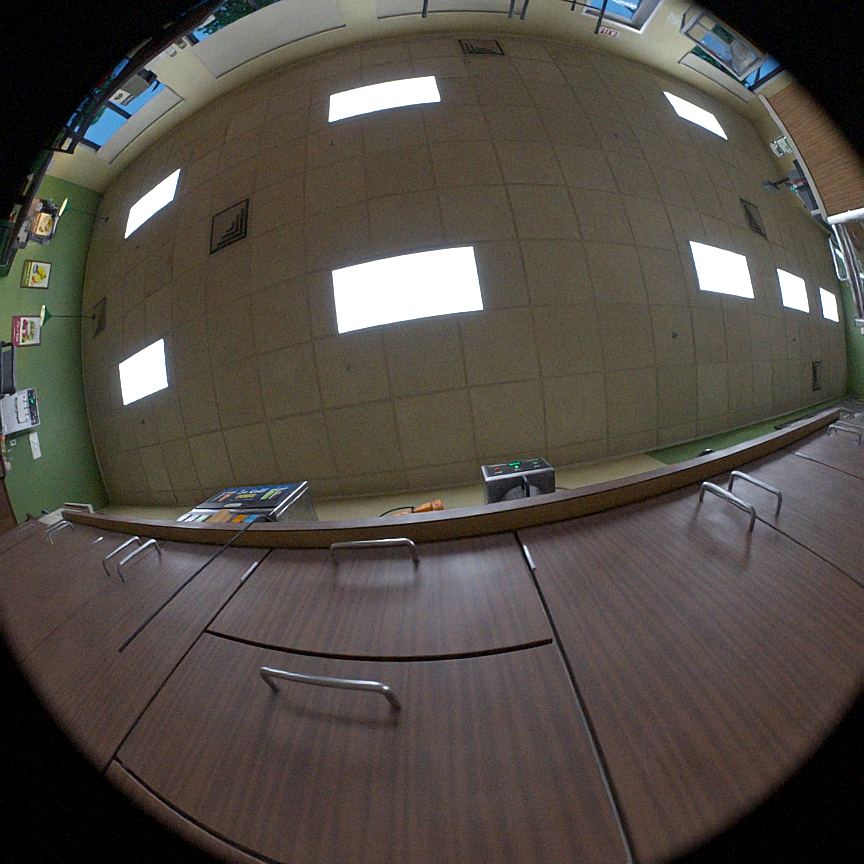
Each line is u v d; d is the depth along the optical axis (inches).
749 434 88.07
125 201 67.91
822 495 9.36
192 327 88.66
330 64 60.80
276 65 53.17
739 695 3.50
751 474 16.44
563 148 76.45
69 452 75.74
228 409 95.63
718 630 6.61
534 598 12.26
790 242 75.68
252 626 10.93
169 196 71.57
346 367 93.62
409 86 67.13
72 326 73.51
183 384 93.14
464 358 93.83
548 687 7.35
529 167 79.15
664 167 75.14
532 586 13.13
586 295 89.30
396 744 5.67
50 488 56.82
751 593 7.23
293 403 95.64
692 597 8.94
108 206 65.77
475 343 92.65
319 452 99.07
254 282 86.57
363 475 100.93
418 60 63.30
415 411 96.68
